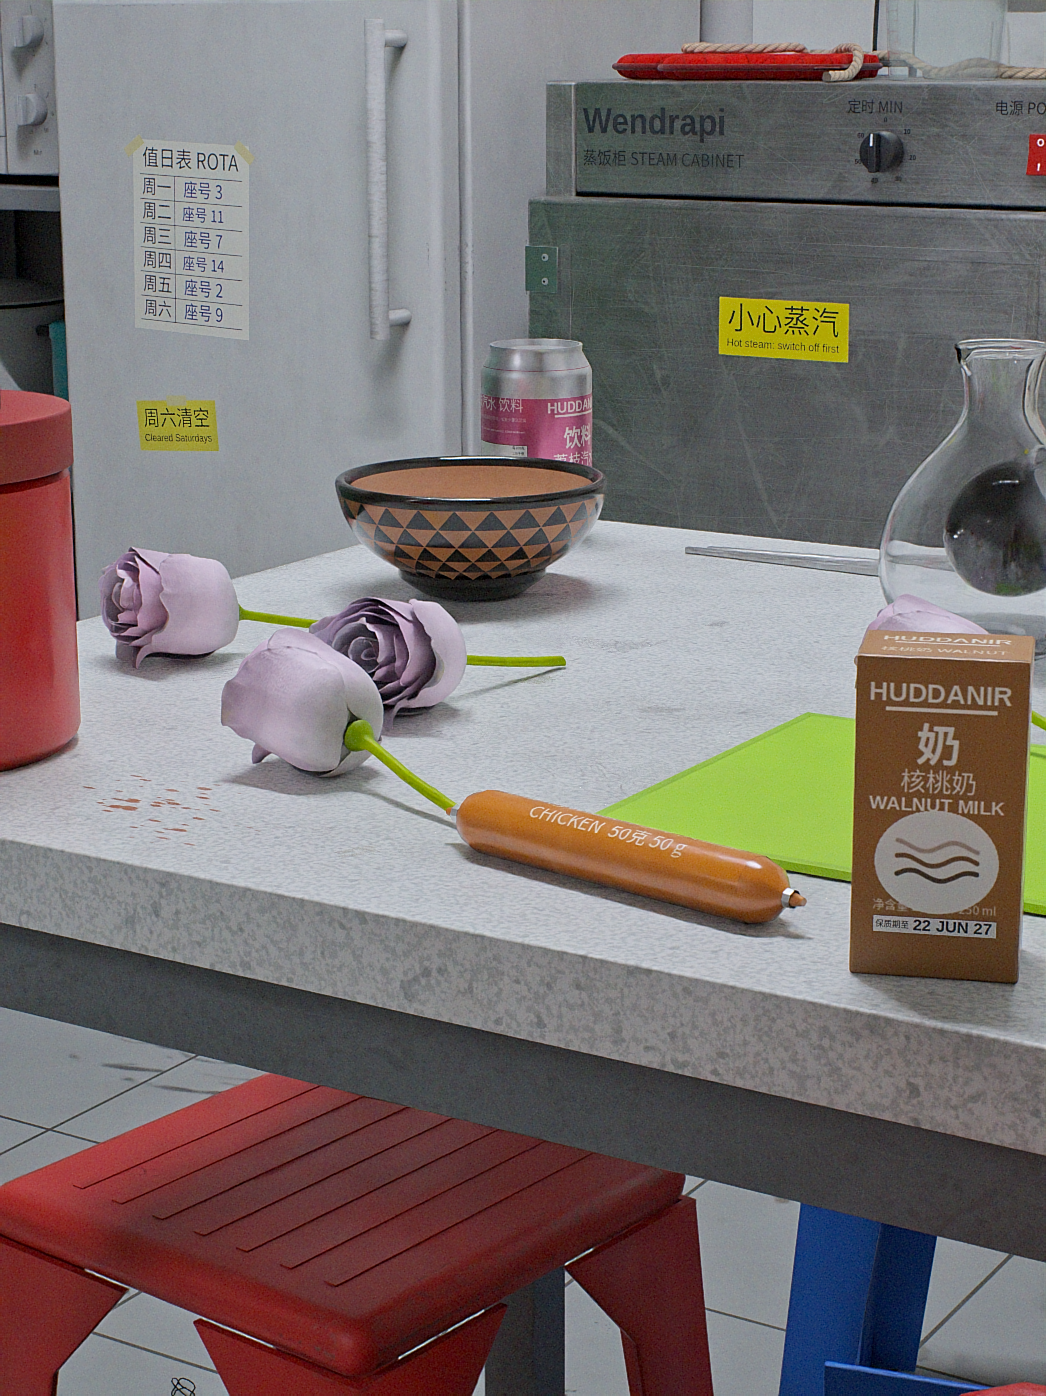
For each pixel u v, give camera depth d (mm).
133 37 3123
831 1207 898
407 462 1506
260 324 3111
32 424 1091
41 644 1115
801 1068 857
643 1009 885
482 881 970
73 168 3210
